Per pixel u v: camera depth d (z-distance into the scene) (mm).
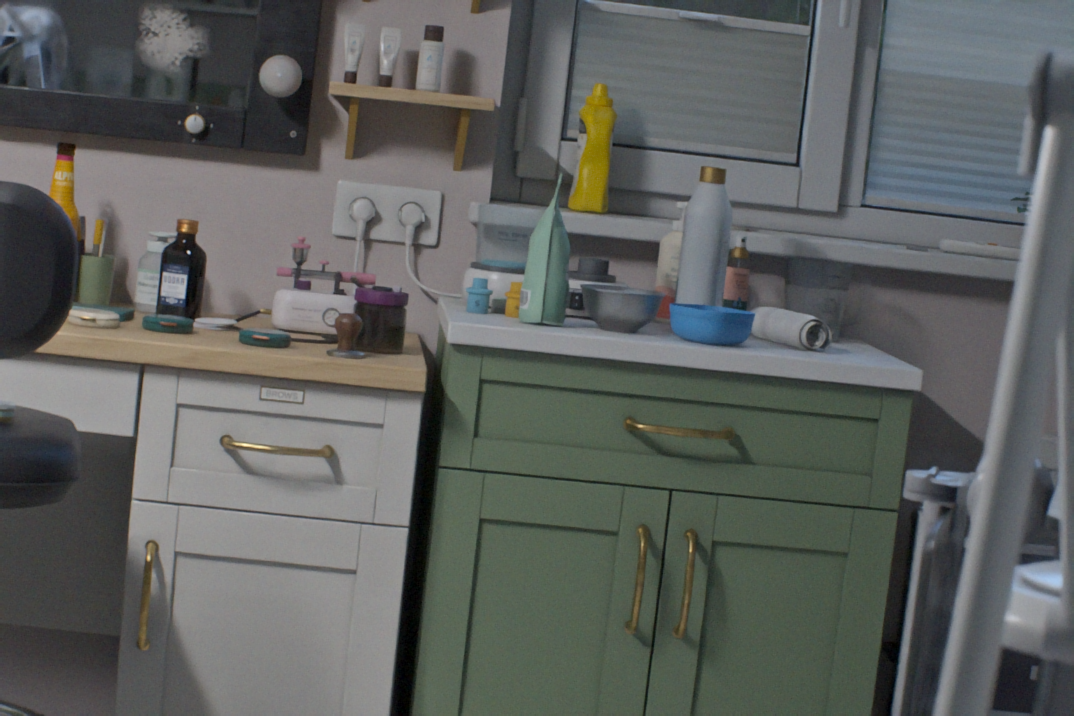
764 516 3284
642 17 3777
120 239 3625
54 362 3155
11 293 2668
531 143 3760
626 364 3251
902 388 3265
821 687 3319
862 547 3298
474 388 3239
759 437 3280
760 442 3281
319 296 3454
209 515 3189
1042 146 1080
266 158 3630
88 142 3608
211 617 3208
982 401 3745
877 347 3725
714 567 3292
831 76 3785
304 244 3507
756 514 3283
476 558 3267
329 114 3631
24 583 3601
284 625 3216
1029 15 3837
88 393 3162
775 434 3282
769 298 3706
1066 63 1075
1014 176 3867
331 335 3408
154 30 3567
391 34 3561
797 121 3810
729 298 3583
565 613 3283
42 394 3157
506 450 3250
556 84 3755
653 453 3272
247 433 3189
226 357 3154
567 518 3264
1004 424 1057
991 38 3837
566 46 3751
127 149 3614
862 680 3315
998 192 3867
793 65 3801
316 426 3195
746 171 3789
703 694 3307
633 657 3288
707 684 3307
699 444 3275
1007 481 1051
